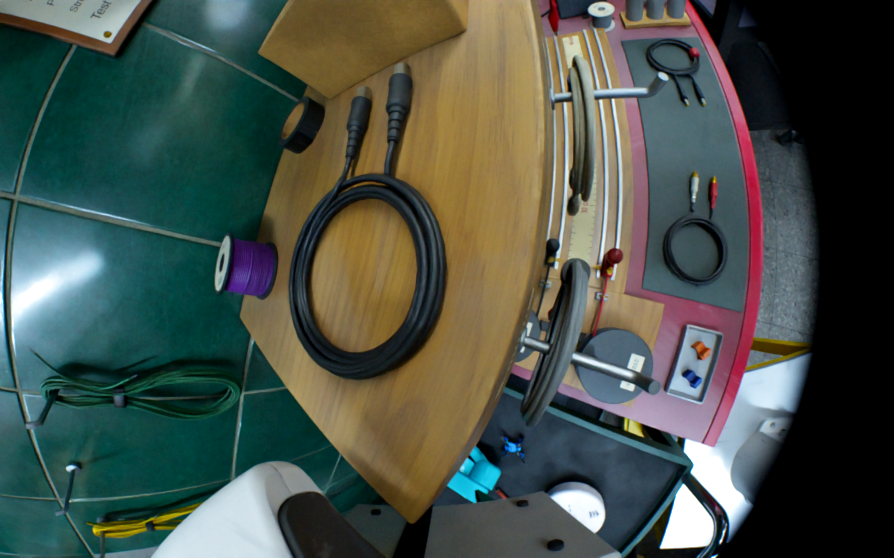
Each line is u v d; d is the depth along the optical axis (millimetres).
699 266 115
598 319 207
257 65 202
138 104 143
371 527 71
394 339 76
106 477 145
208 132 192
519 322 62
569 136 270
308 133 178
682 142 128
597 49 208
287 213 192
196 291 214
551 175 90
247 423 276
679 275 136
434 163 89
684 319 125
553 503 52
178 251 197
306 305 131
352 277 115
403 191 85
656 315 153
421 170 94
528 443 285
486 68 73
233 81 193
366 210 117
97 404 136
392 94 99
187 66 160
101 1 82
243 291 179
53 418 114
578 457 212
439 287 70
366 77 141
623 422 407
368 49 114
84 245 138
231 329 245
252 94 209
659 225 166
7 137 72
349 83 152
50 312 120
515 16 61
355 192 110
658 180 166
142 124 151
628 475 137
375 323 98
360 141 133
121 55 118
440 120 90
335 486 469
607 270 201
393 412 81
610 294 209
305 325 122
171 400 206
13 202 89
